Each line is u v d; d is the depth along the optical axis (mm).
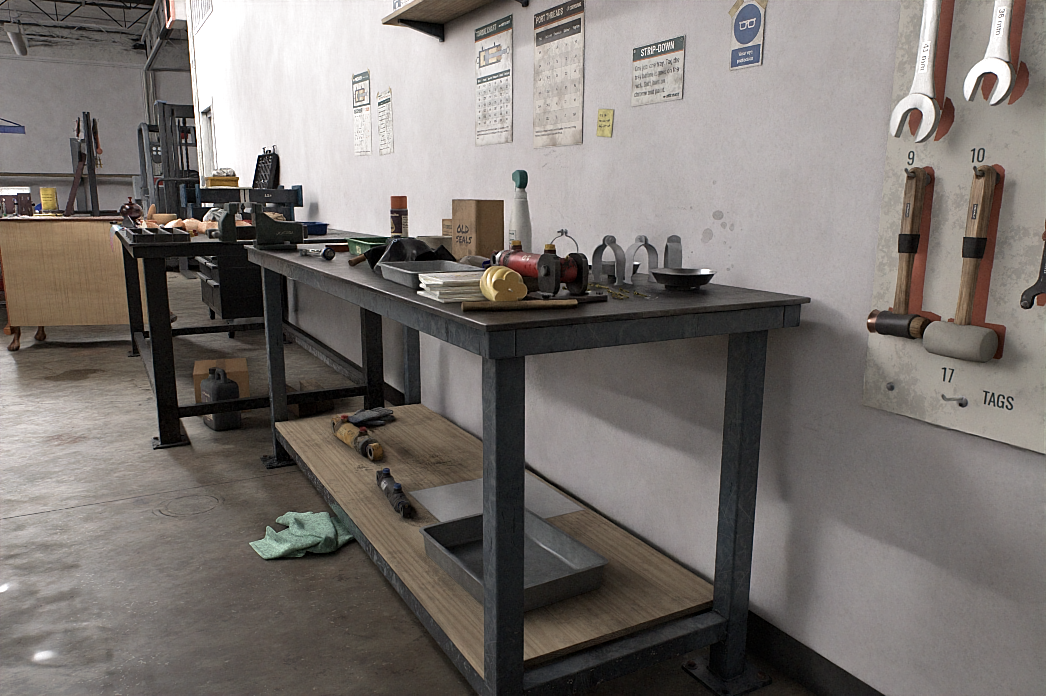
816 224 1636
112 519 2682
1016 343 1269
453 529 2070
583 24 2297
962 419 1362
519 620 1465
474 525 2103
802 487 1738
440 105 3256
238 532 2584
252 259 3052
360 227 4367
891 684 1582
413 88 3495
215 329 5620
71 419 3862
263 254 2787
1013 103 1238
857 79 1518
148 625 2025
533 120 2601
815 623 1743
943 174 1349
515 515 1416
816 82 1602
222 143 8259
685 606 1779
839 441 1638
